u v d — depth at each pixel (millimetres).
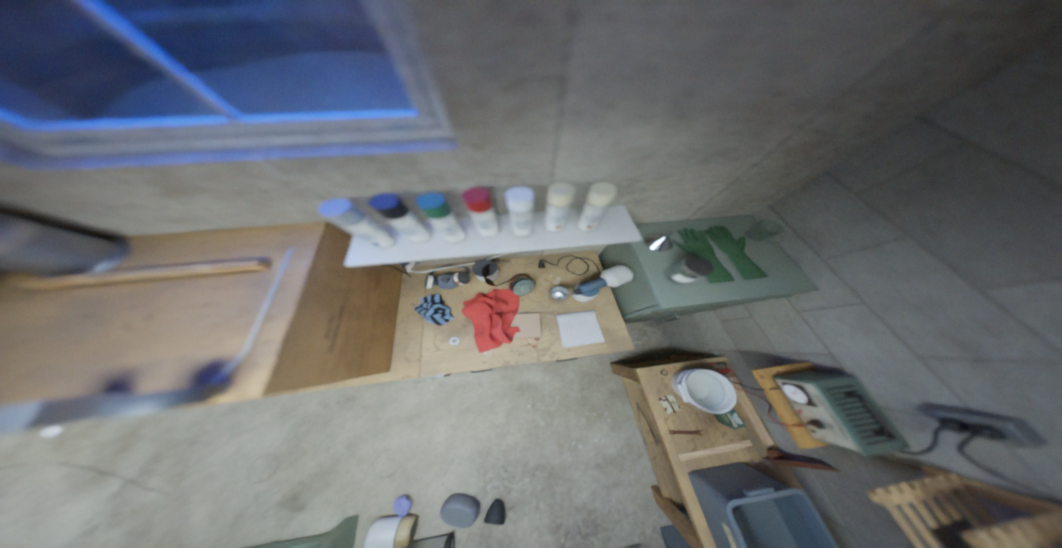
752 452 1063
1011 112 477
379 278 915
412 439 1432
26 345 499
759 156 654
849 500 850
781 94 477
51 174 456
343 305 710
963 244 552
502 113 446
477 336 947
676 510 1140
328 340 636
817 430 737
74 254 558
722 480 931
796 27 367
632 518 1273
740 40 375
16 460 1340
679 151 598
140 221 611
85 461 1345
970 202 535
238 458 1367
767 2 334
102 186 496
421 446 1415
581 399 1565
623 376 1464
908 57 434
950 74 478
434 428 1463
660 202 830
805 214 836
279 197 588
